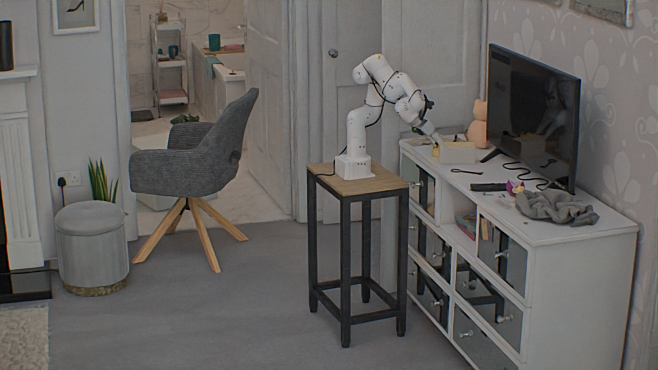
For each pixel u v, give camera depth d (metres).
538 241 3.236
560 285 3.330
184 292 4.780
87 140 5.213
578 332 3.418
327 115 5.448
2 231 4.874
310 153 5.601
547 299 3.331
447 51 4.480
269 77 5.861
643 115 3.289
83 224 4.615
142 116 8.021
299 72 5.425
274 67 5.705
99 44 5.076
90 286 4.706
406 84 3.922
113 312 4.556
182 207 5.175
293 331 4.376
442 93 4.530
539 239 3.239
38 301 4.660
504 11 4.262
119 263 4.758
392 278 4.718
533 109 3.715
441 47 4.462
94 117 5.187
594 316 3.418
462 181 3.829
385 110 4.441
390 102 4.019
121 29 5.074
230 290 4.803
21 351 4.113
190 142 5.348
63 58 5.042
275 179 5.956
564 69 3.803
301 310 4.583
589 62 3.609
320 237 5.472
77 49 5.050
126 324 4.436
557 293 3.336
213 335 4.339
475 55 4.539
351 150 4.156
